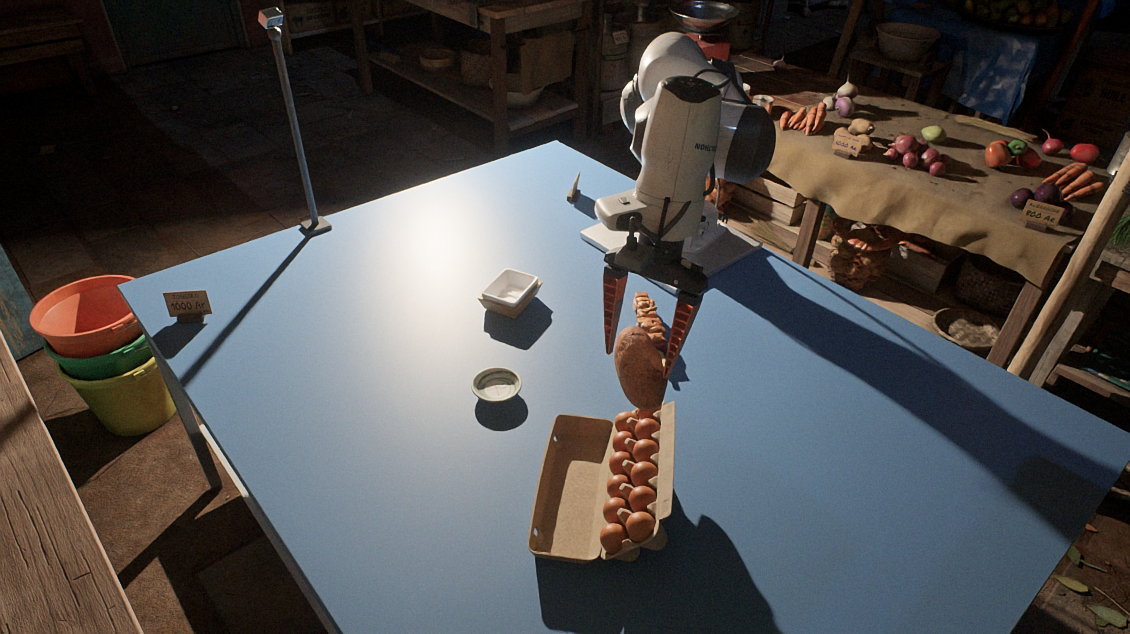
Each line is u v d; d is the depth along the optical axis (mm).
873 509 1180
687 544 1116
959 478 1238
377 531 1118
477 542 1108
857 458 1267
